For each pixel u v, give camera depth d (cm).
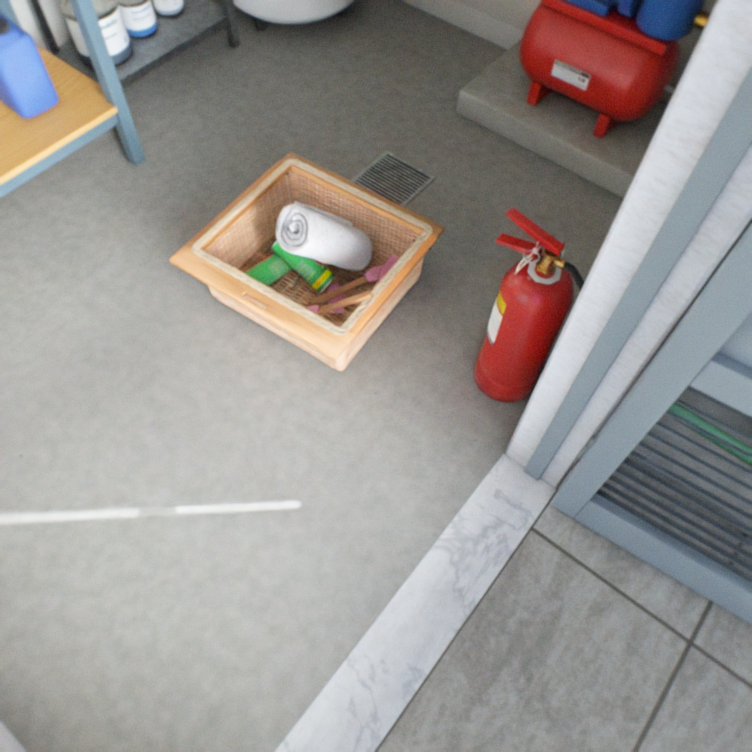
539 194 207.6
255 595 141.6
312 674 133.7
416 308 182.9
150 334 176.2
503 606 141.7
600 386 119.7
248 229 181.9
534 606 141.8
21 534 147.2
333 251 169.2
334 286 180.9
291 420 163.8
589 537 150.1
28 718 128.4
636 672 135.4
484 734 128.9
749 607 135.1
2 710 129.0
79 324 177.3
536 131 210.9
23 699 130.1
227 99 228.2
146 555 145.4
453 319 181.3
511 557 147.4
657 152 81.7
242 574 143.8
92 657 134.4
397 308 182.8
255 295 159.8
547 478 155.3
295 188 192.4
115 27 208.1
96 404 164.7
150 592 141.3
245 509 151.5
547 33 195.5
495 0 237.3
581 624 140.1
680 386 100.1
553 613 141.2
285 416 164.3
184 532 148.3
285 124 222.1
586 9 188.8
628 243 94.0
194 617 138.9
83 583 142.0
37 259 188.7
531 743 128.3
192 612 139.4
